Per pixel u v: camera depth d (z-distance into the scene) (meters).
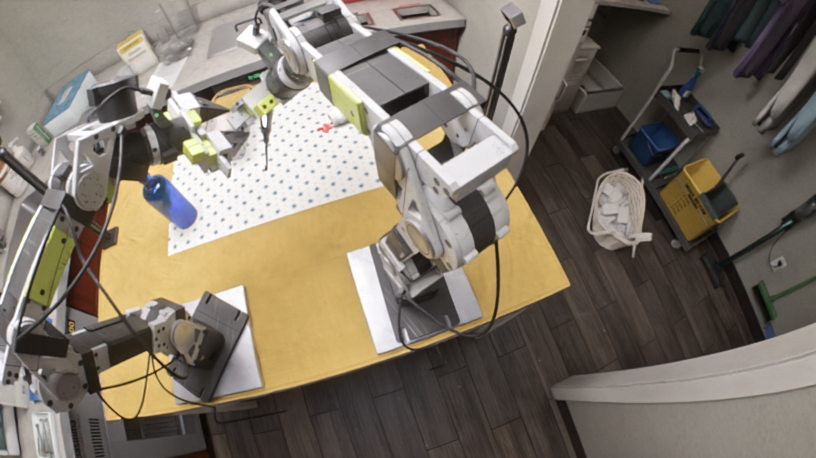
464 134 0.251
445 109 0.226
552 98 0.978
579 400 1.078
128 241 0.688
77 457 0.439
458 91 0.235
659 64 1.664
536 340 1.437
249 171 0.783
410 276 0.479
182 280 0.646
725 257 1.549
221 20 1.173
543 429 1.243
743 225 1.372
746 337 1.352
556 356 1.398
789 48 0.623
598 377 1.057
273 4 0.325
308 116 0.870
